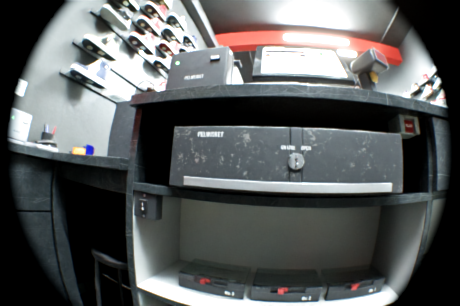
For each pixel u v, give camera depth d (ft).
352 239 1.449
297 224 1.603
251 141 1.016
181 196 1.103
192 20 7.693
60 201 1.540
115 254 1.601
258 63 1.669
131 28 4.164
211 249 1.738
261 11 8.608
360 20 7.287
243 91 1.035
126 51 4.211
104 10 2.799
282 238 1.613
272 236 1.636
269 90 1.004
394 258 0.965
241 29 10.325
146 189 1.163
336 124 1.309
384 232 1.251
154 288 1.123
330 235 1.512
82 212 3.168
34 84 1.891
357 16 7.086
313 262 1.504
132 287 1.091
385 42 8.105
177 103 1.175
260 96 1.012
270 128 1.003
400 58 7.975
